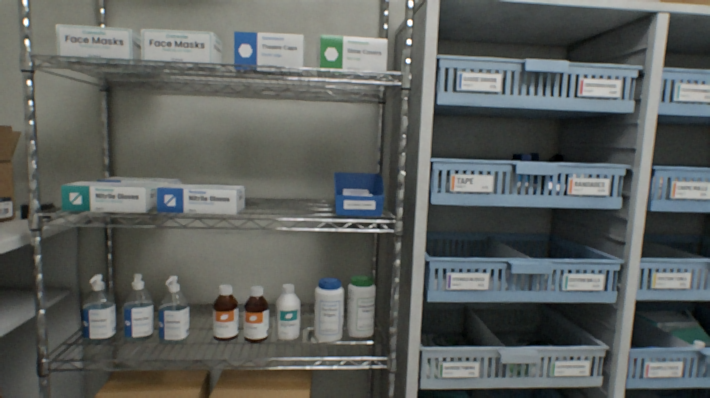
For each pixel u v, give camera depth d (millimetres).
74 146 1560
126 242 1617
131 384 1463
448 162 1249
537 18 1312
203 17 1543
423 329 1720
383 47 1246
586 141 1520
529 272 1252
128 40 1188
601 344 1382
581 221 1537
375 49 1243
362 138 1643
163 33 1183
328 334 1362
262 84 1588
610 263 1307
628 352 1336
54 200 1577
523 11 1251
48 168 1562
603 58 1431
